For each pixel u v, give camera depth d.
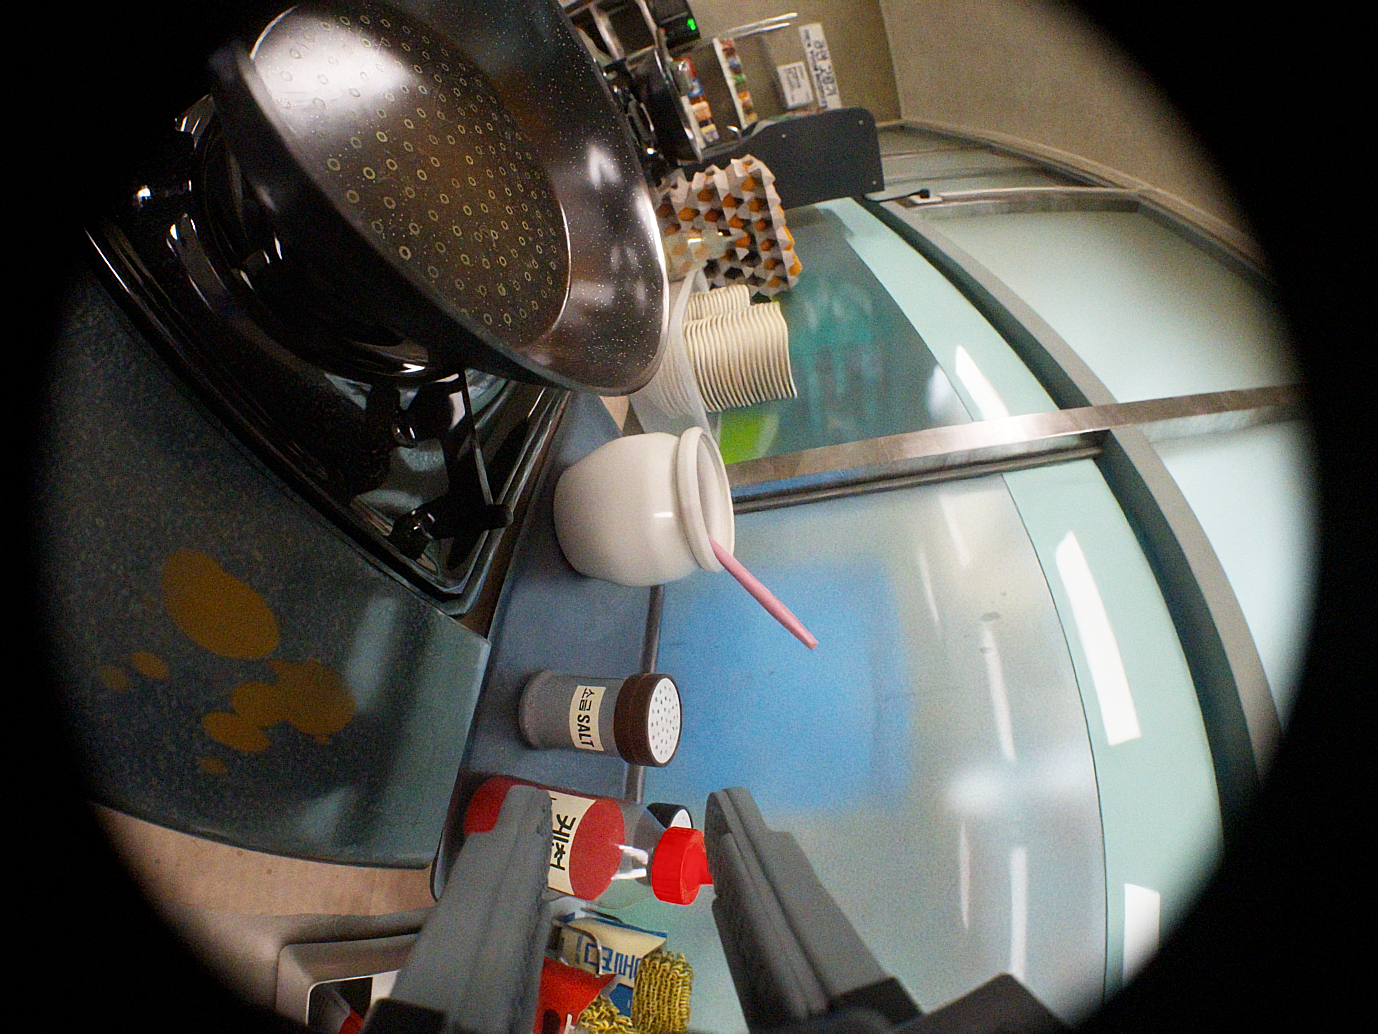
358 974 0.080
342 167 0.067
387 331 0.137
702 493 0.407
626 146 0.175
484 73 0.118
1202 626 0.206
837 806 0.537
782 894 0.055
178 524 0.052
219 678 0.055
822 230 3.215
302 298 0.099
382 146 0.078
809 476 0.518
